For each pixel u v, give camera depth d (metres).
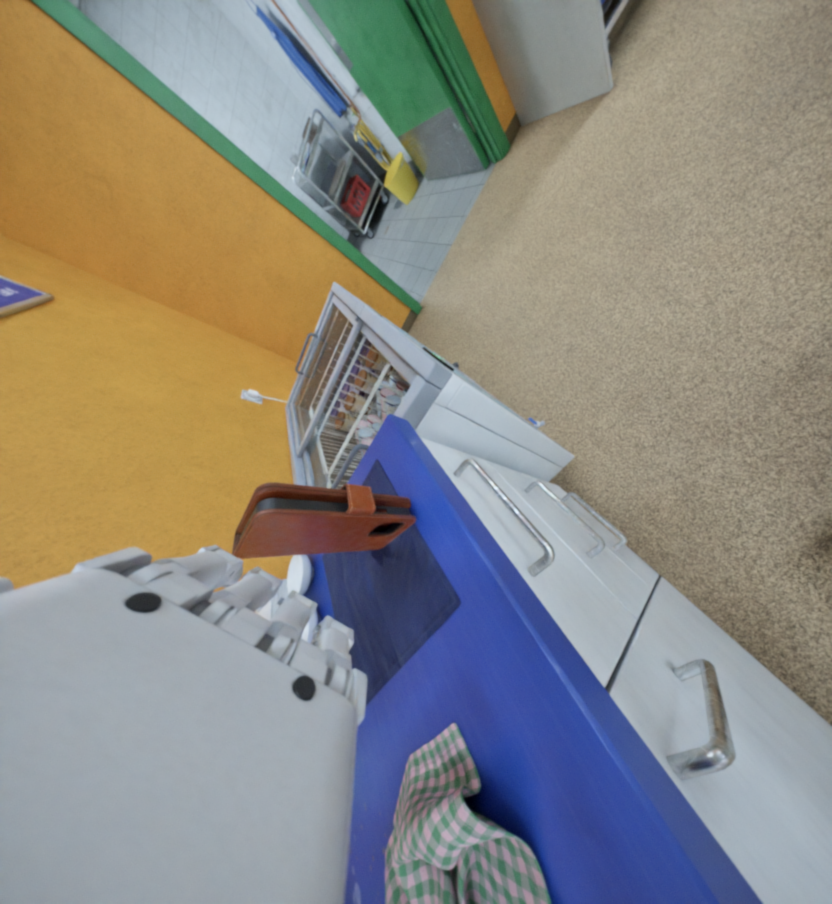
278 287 1.548
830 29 0.690
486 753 0.173
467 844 0.143
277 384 1.418
